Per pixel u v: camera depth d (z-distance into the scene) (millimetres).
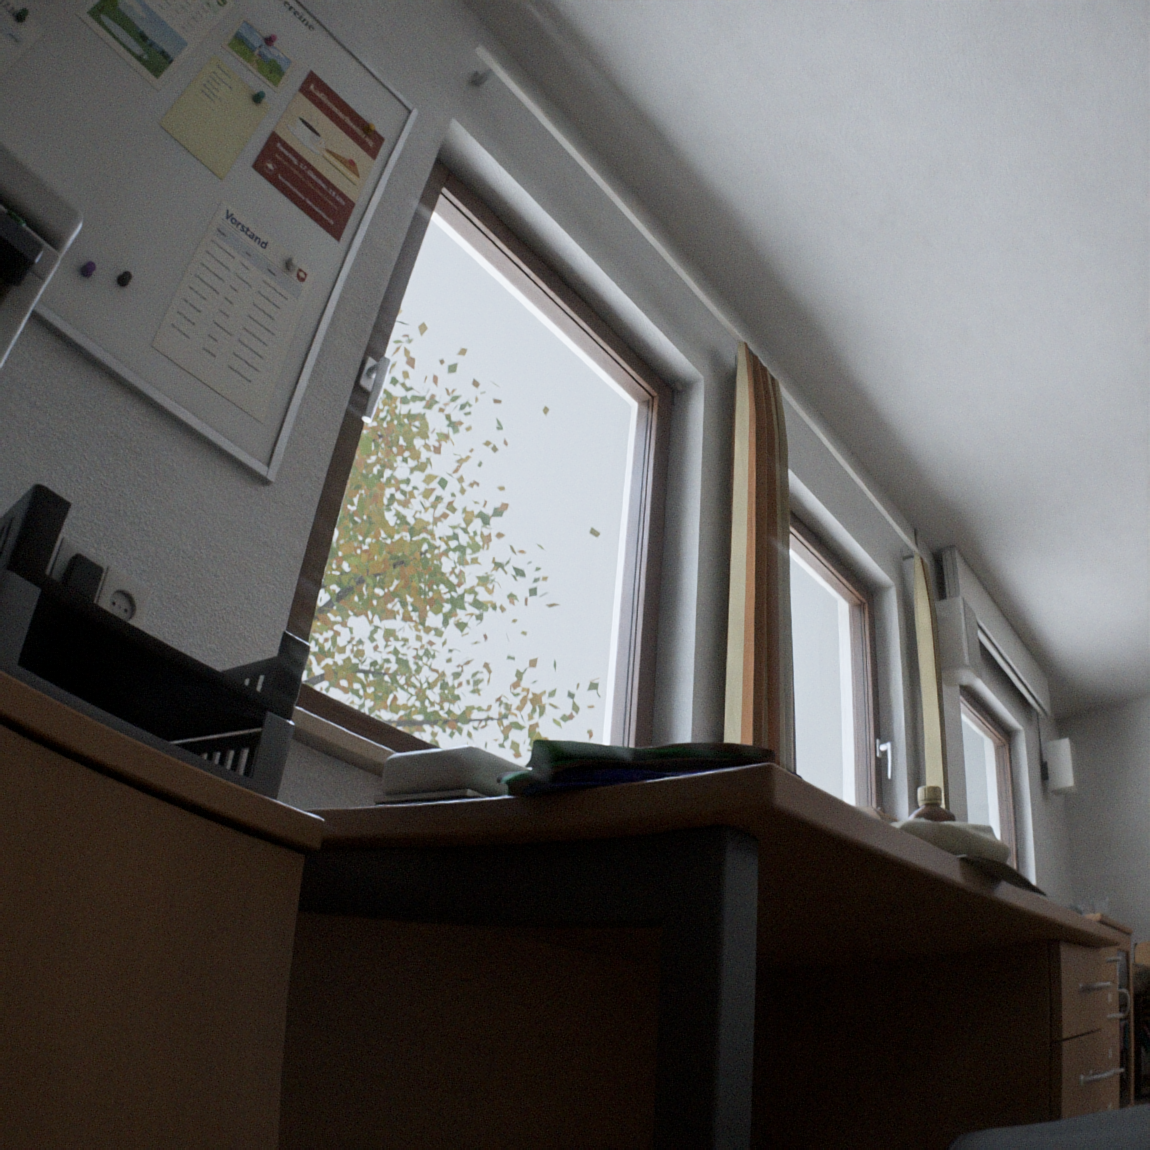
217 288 1201
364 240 1524
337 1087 779
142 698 622
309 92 1457
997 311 2814
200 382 1142
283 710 619
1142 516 3750
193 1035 442
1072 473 3510
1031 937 1104
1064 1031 1067
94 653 552
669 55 2135
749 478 2344
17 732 441
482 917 551
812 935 952
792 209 2535
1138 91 2084
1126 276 2637
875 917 829
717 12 2027
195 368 1138
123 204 1071
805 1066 1230
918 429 3328
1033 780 4764
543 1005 1088
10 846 389
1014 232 2542
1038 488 3604
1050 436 3323
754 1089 1248
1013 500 3682
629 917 496
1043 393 3125
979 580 4215
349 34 1605
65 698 467
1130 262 2588
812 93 2211
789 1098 1210
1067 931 1081
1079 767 5568
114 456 1004
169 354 1103
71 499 933
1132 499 3645
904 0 1961
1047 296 2741
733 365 2731
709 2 2004
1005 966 1161
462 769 680
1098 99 2126
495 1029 1003
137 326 1064
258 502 1197
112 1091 372
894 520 3384
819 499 3019
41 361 929
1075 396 3126
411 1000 917
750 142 2351
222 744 669
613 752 540
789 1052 1258
